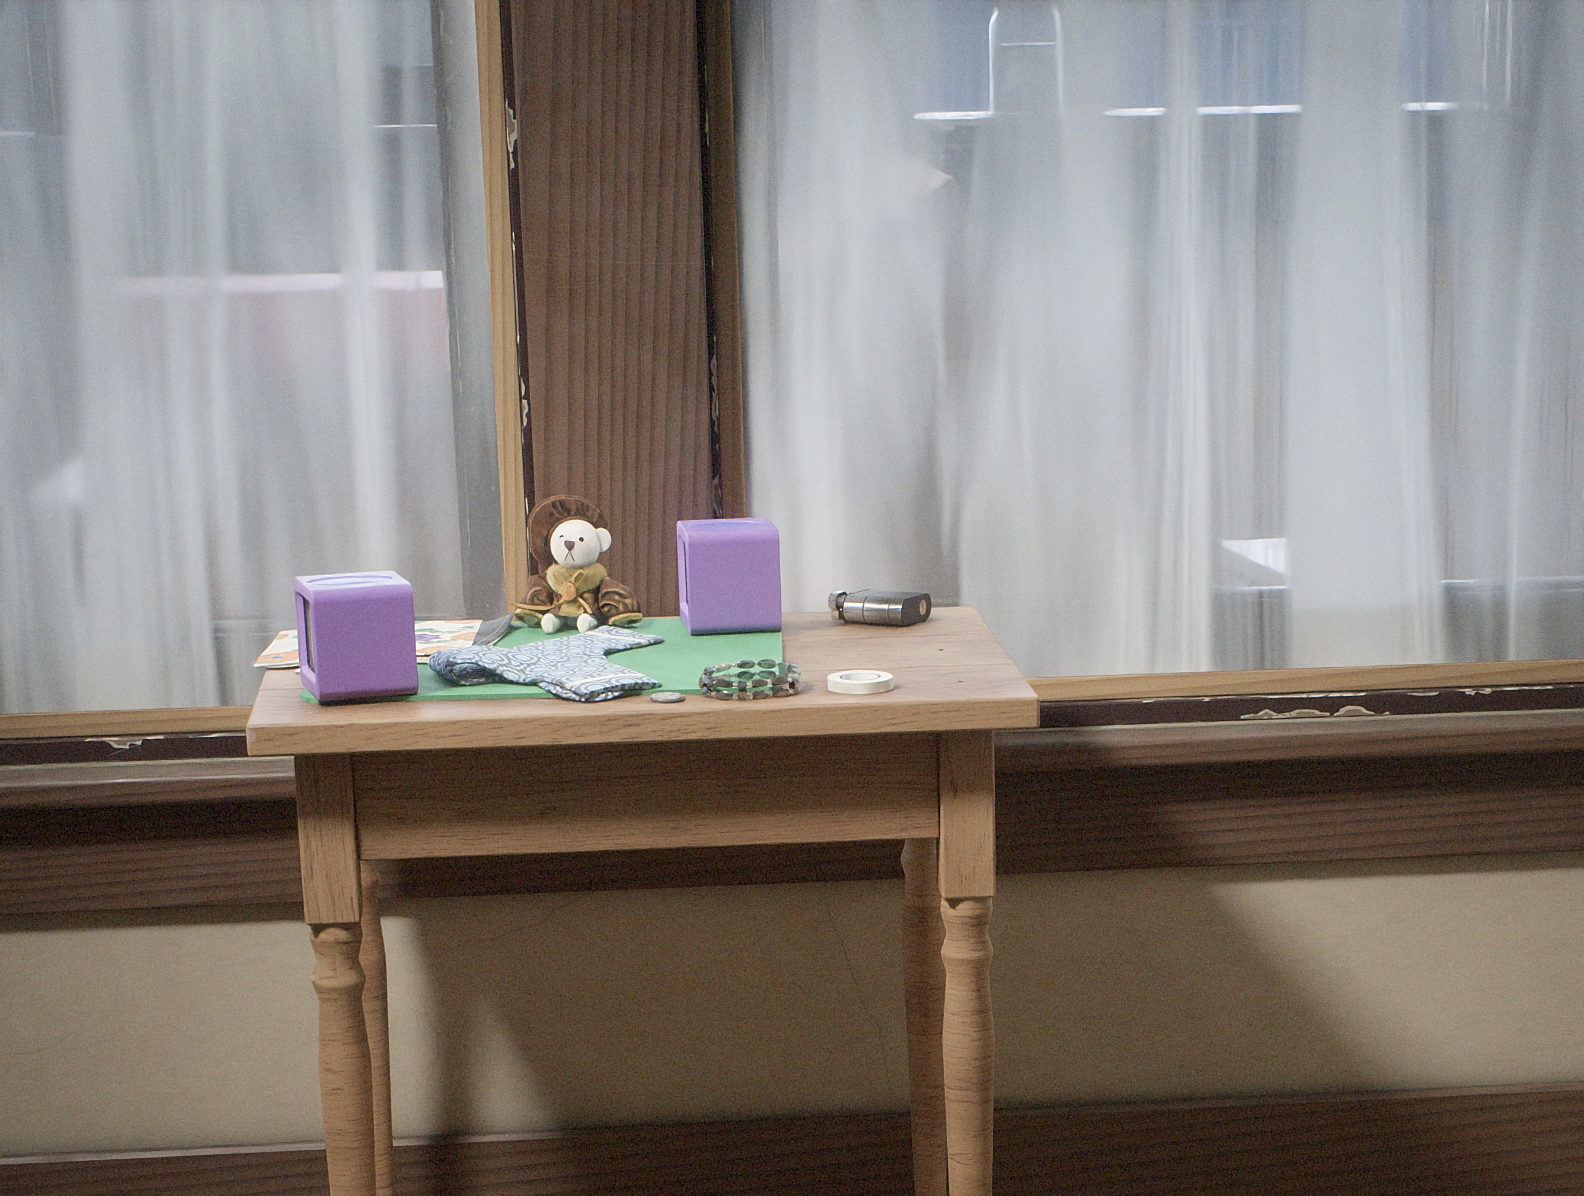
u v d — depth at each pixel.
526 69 2.925
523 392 3.029
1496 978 3.266
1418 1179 3.296
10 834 3.066
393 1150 3.183
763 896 3.170
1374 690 3.196
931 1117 3.110
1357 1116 3.272
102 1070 3.152
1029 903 3.198
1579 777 3.202
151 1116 3.169
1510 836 3.211
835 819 2.708
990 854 2.723
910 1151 3.235
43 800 3.027
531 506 3.058
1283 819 3.184
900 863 3.158
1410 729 3.140
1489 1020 3.277
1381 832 3.197
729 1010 3.197
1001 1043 3.234
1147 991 3.234
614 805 2.686
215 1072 3.163
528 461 3.046
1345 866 3.219
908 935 3.064
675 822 2.695
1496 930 3.252
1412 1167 3.292
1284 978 3.244
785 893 3.171
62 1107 3.158
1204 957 3.230
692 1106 3.220
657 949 3.174
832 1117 3.228
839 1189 3.239
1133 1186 3.268
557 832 2.688
